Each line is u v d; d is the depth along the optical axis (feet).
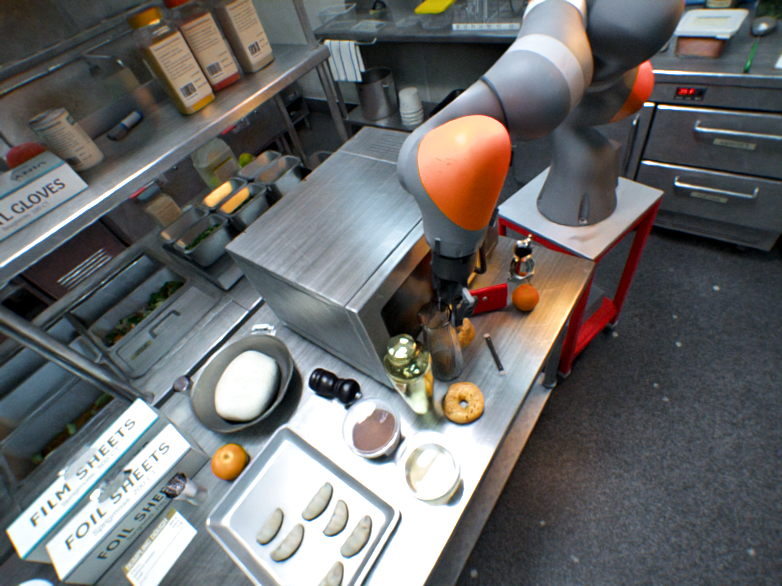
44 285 8.084
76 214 2.470
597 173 3.650
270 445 2.793
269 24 11.737
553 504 4.763
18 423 3.860
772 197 5.154
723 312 5.817
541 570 4.392
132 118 3.223
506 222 4.376
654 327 5.906
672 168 5.621
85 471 2.742
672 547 4.271
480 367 2.892
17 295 8.861
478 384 2.812
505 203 4.455
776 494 4.360
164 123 3.138
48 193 2.520
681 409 5.116
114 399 3.437
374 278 2.282
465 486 2.412
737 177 5.228
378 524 2.381
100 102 9.635
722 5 5.097
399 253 2.369
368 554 2.284
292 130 4.583
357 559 2.289
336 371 3.143
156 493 2.633
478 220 1.862
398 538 2.314
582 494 4.763
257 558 2.405
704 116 4.961
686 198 5.804
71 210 2.513
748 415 4.905
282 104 4.364
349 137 11.764
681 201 5.877
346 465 2.652
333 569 2.218
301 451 2.780
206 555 2.486
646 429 5.058
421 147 1.766
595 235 3.870
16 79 8.391
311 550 2.371
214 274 4.194
